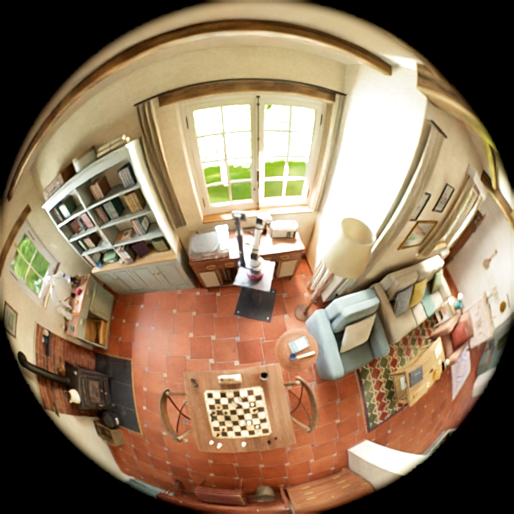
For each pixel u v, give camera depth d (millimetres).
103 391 1008
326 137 1242
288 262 2031
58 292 1061
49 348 500
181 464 657
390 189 825
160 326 1989
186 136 1120
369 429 951
